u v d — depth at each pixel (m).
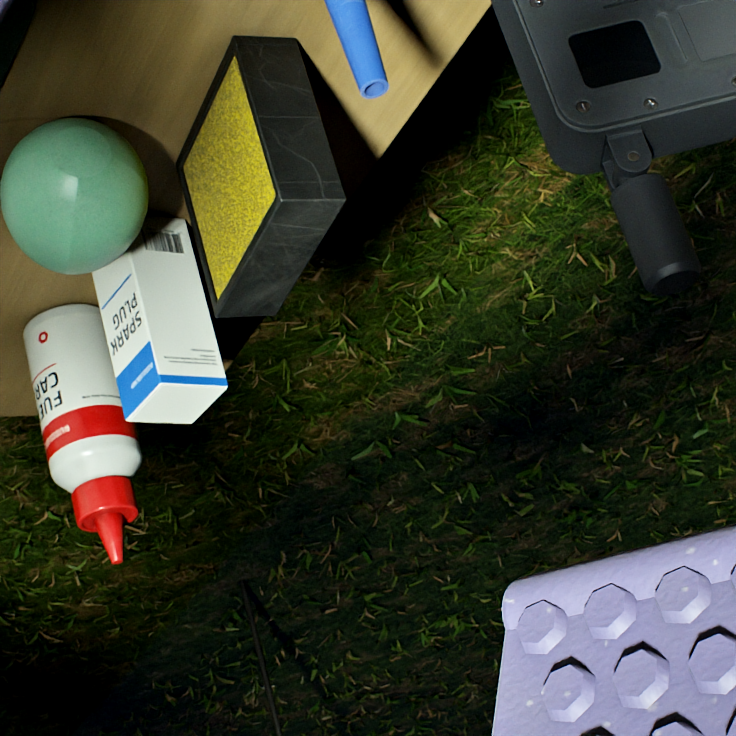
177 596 3.030
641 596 0.081
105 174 0.625
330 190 0.616
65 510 2.533
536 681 0.083
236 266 0.651
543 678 0.083
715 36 0.454
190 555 2.857
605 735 0.078
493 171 1.966
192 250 0.739
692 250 0.433
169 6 0.613
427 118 1.807
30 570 2.717
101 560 2.764
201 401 0.713
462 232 2.080
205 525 2.749
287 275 0.655
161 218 0.738
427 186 1.956
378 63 0.521
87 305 0.789
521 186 2.016
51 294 0.776
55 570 2.748
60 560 2.679
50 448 0.762
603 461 2.969
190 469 2.522
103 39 0.620
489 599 3.572
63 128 0.629
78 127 0.630
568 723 0.080
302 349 2.246
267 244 0.629
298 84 0.637
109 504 0.747
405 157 1.885
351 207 1.952
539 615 0.084
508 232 2.113
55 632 2.975
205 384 0.702
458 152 1.906
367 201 1.950
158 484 2.540
